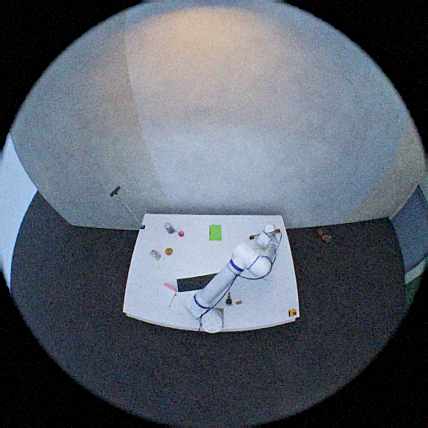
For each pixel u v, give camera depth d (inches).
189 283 46.97
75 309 46.34
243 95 27.86
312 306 57.56
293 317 36.37
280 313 38.38
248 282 47.32
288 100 26.93
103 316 51.45
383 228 82.94
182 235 57.85
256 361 40.68
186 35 11.91
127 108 27.87
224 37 12.96
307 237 88.49
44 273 51.87
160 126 35.14
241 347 48.11
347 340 28.57
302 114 29.63
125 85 21.38
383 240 72.89
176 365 39.35
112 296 62.13
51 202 59.90
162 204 67.98
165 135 37.99
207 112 32.57
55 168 36.81
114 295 62.86
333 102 22.09
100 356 28.11
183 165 48.62
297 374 25.90
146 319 37.13
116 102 25.04
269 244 46.87
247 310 40.61
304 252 81.53
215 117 33.93
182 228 62.16
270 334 51.41
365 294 47.64
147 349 43.97
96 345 33.72
